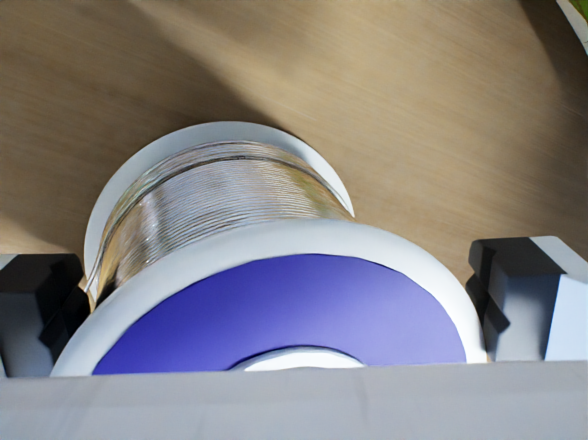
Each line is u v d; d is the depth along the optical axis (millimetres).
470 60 142
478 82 145
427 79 141
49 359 85
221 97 129
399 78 139
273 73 130
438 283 81
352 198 149
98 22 115
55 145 123
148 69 122
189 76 125
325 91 135
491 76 146
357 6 129
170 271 68
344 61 133
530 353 86
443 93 144
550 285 81
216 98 128
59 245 132
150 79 123
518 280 81
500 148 156
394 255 77
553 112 156
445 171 154
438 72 141
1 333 83
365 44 133
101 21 115
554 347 84
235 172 108
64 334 90
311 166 137
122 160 128
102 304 69
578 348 80
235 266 70
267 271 72
